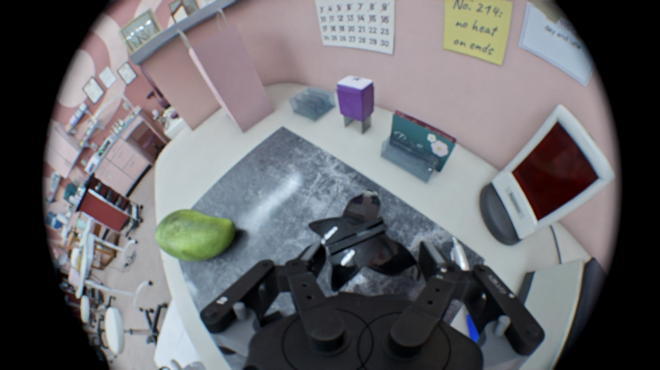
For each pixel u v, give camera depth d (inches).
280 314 5.43
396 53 7.43
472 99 6.19
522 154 4.06
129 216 44.16
